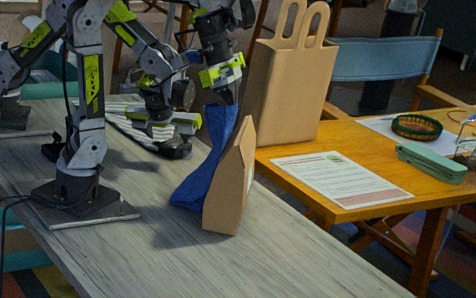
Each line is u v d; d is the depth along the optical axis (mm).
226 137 1721
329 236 1793
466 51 5800
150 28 5970
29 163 1951
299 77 2089
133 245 1662
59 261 1590
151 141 2131
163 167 2019
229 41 1658
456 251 3423
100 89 1645
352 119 2414
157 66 1824
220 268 1621
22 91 2378
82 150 1702
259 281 1594
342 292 1593
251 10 1653
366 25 6725
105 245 1649
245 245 1715
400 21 4615
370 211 1894
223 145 1724
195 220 1789
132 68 4624
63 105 2315
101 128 1693
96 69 1619
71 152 1749
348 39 2951
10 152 1994
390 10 4602
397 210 1936
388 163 2144
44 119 2206
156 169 2004
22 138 2077
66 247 1625
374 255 3315
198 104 4668
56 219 1699
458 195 2011
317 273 1646
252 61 2085
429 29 6046
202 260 1640
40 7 4547
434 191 2016
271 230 1788
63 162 1740
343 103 4913
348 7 7236
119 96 2433
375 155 2184
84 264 1576
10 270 2684
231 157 1660
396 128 2331
